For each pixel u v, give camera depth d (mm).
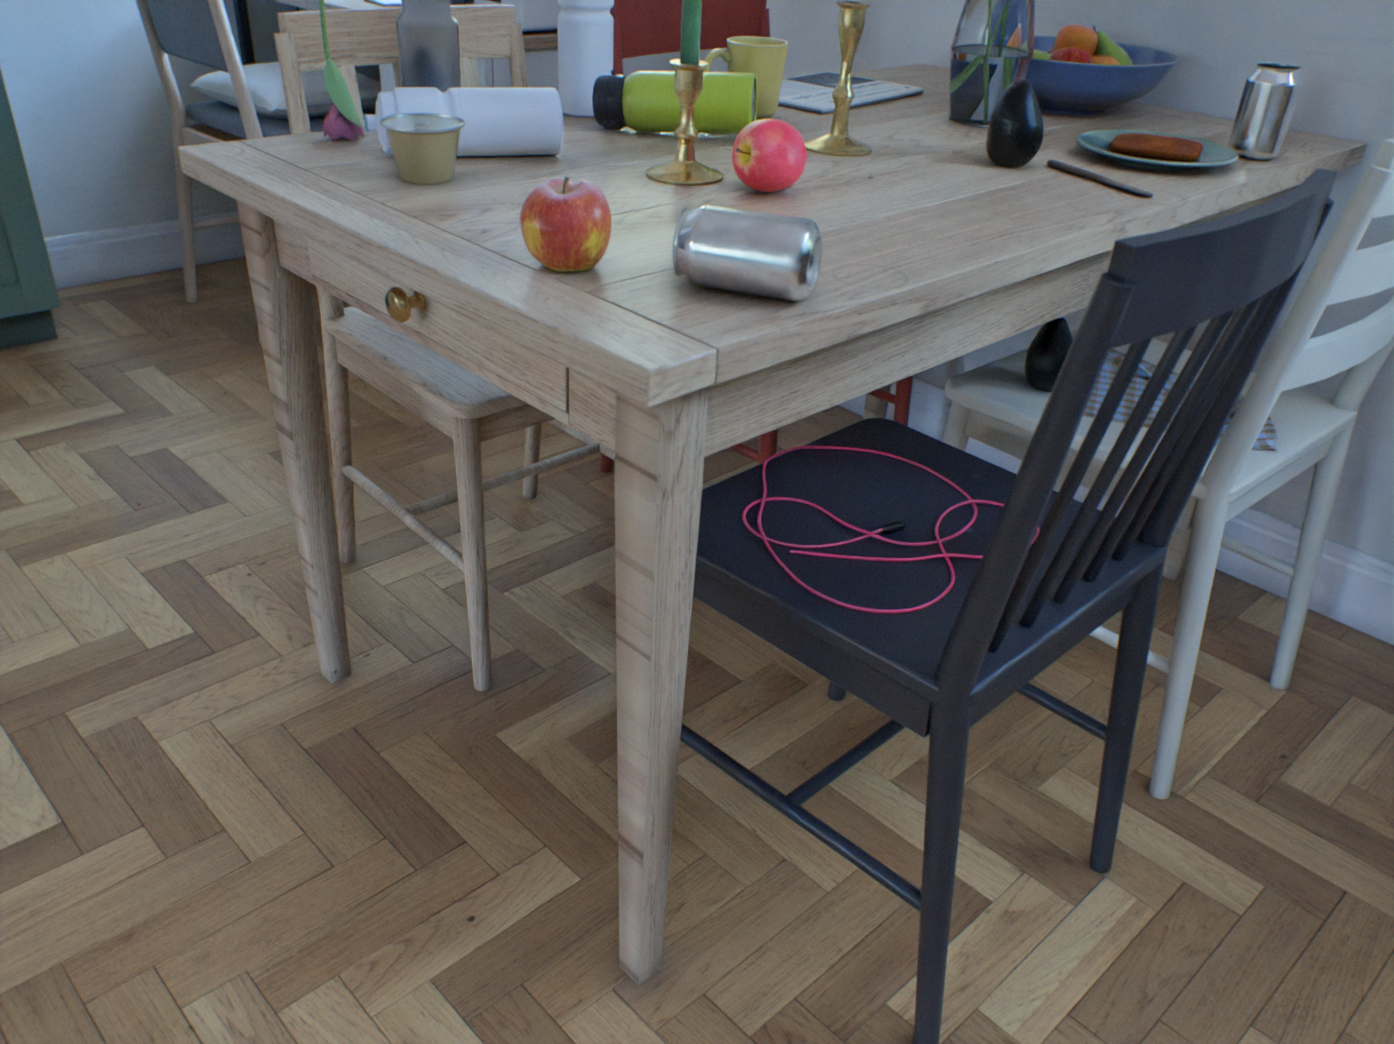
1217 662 1798
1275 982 1278
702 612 1845
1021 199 1266
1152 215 1252
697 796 1481
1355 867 1435
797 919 1317
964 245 1098
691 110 1243
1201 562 1364
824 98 1706
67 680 1621
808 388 1017
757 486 1271
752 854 1399
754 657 1747
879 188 1279
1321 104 1703
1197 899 1375
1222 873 1414
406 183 1193
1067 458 1466
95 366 2562
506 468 2241
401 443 2311
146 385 2489
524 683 1664
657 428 875
